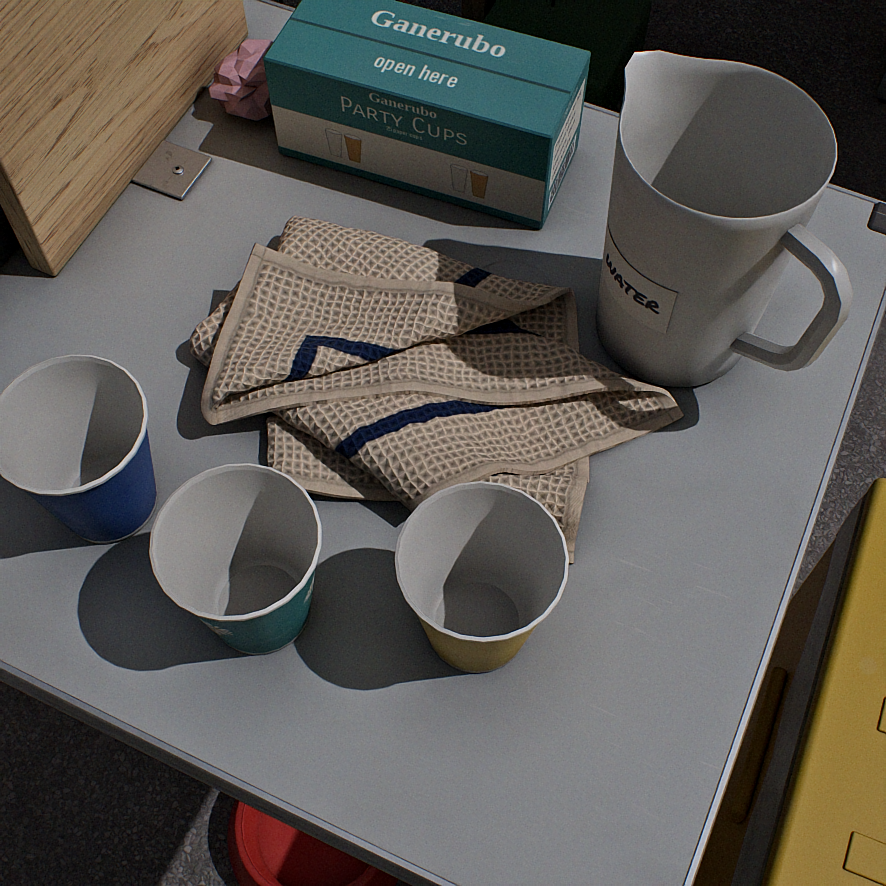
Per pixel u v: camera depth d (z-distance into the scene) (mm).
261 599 615
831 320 565
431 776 575
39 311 716
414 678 600
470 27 721
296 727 587
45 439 620
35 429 610
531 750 582
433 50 710
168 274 731
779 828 684
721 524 645
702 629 614
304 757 580
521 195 726
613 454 667
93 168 721
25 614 617
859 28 1891
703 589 626
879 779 692
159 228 750
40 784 1278
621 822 564
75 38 654
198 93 805
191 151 778
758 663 605
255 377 645
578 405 676
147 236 746
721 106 618
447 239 745
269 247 742
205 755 580
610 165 778
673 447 669
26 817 1260
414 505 624
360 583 627
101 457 655
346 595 623
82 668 602
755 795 805
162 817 1261
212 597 613
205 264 735
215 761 579
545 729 587
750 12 1908
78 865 1235
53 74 648
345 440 636
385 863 562
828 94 1814
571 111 711
